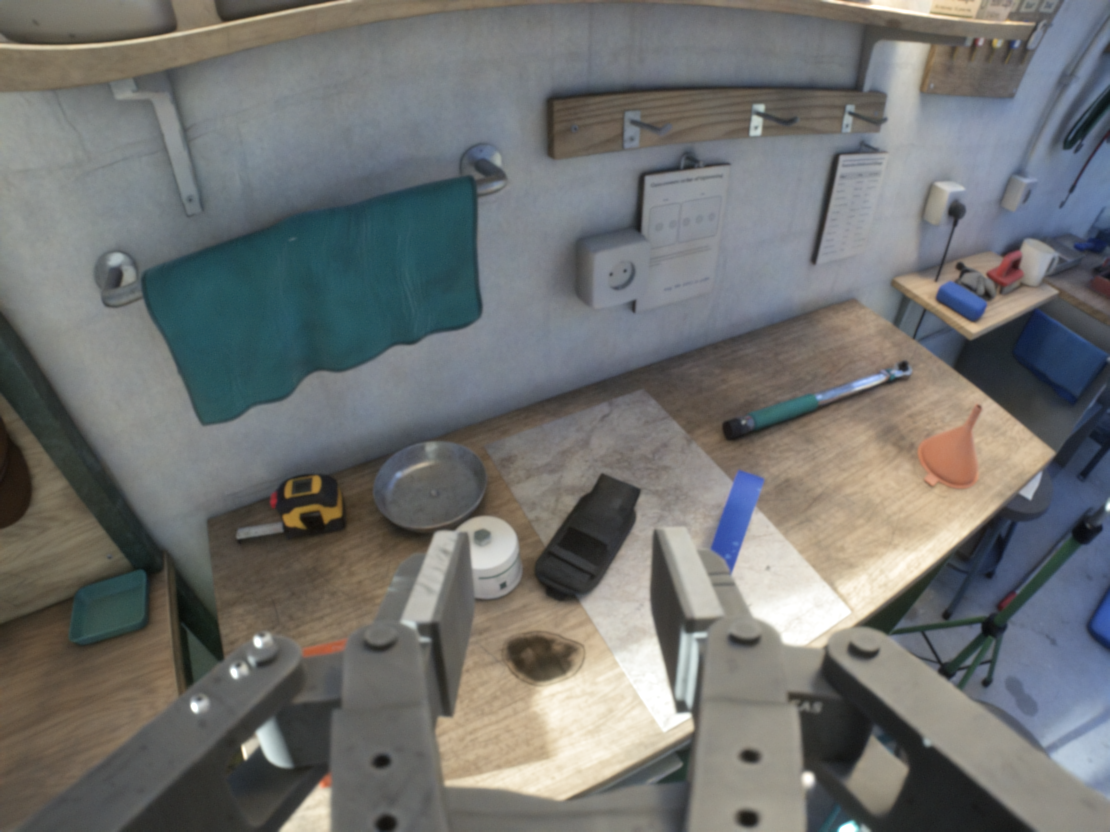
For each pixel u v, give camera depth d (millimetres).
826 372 919
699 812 52
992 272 1110
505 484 753
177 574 714
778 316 1018
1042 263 1107
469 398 805
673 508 721
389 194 511
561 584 626
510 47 527
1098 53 985
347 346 570
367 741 61
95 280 459
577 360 856
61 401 508
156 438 602
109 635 578
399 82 502
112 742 495
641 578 649
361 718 65
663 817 57
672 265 809
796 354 953
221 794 63
